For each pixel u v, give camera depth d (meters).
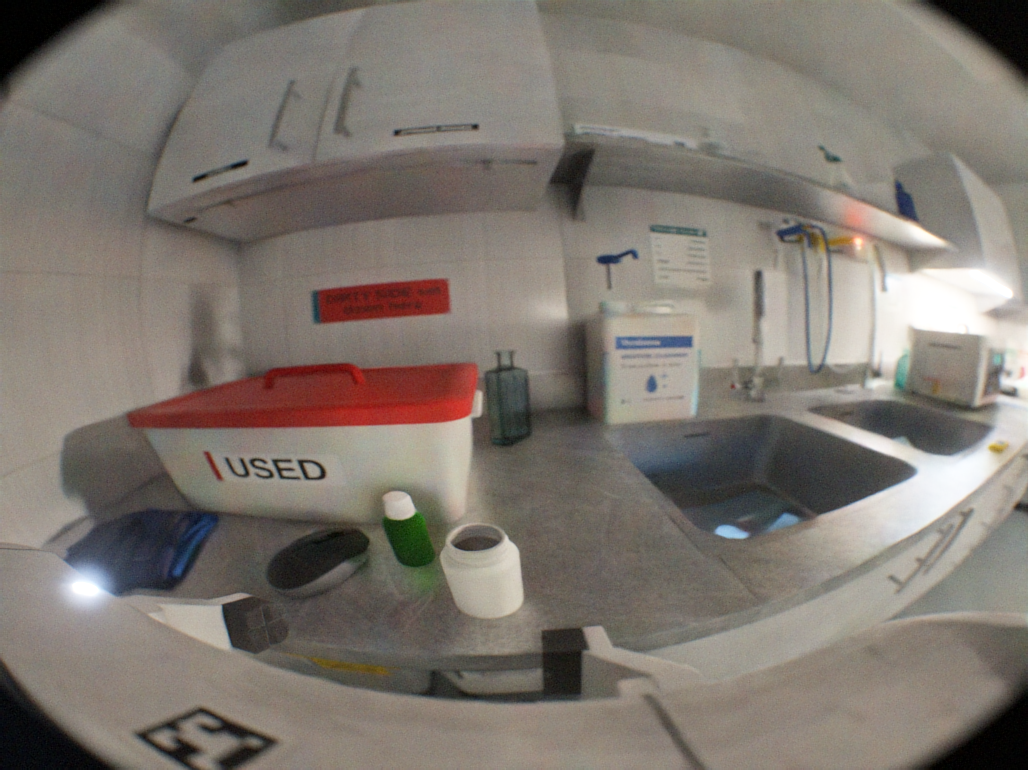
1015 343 0.759
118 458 0.315
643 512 0.326
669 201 0.670
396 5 0.210
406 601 0.203
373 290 0.682
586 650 0.051
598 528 0.304
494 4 0.230
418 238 0.662
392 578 0.231
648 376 0.615
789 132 0.605
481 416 0.737
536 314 0.724
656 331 0.594
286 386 0.405
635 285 0.721
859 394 0.723
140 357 0.384
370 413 0.263
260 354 0.697
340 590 0.208
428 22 0.245
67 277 0.213
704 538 0.263
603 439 0.558
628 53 0.513
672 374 0.618
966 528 0.322
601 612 0.188
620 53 0.513
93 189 0.193
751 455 0.654
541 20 0.450
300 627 0.158
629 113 0.592
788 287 0.745
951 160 0.341
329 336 0.702
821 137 0.606
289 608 0.176
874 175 0.645
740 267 0.724
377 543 0.282
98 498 0.255
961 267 0.549
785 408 0.660
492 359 0.743
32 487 0.148
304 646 0.145
